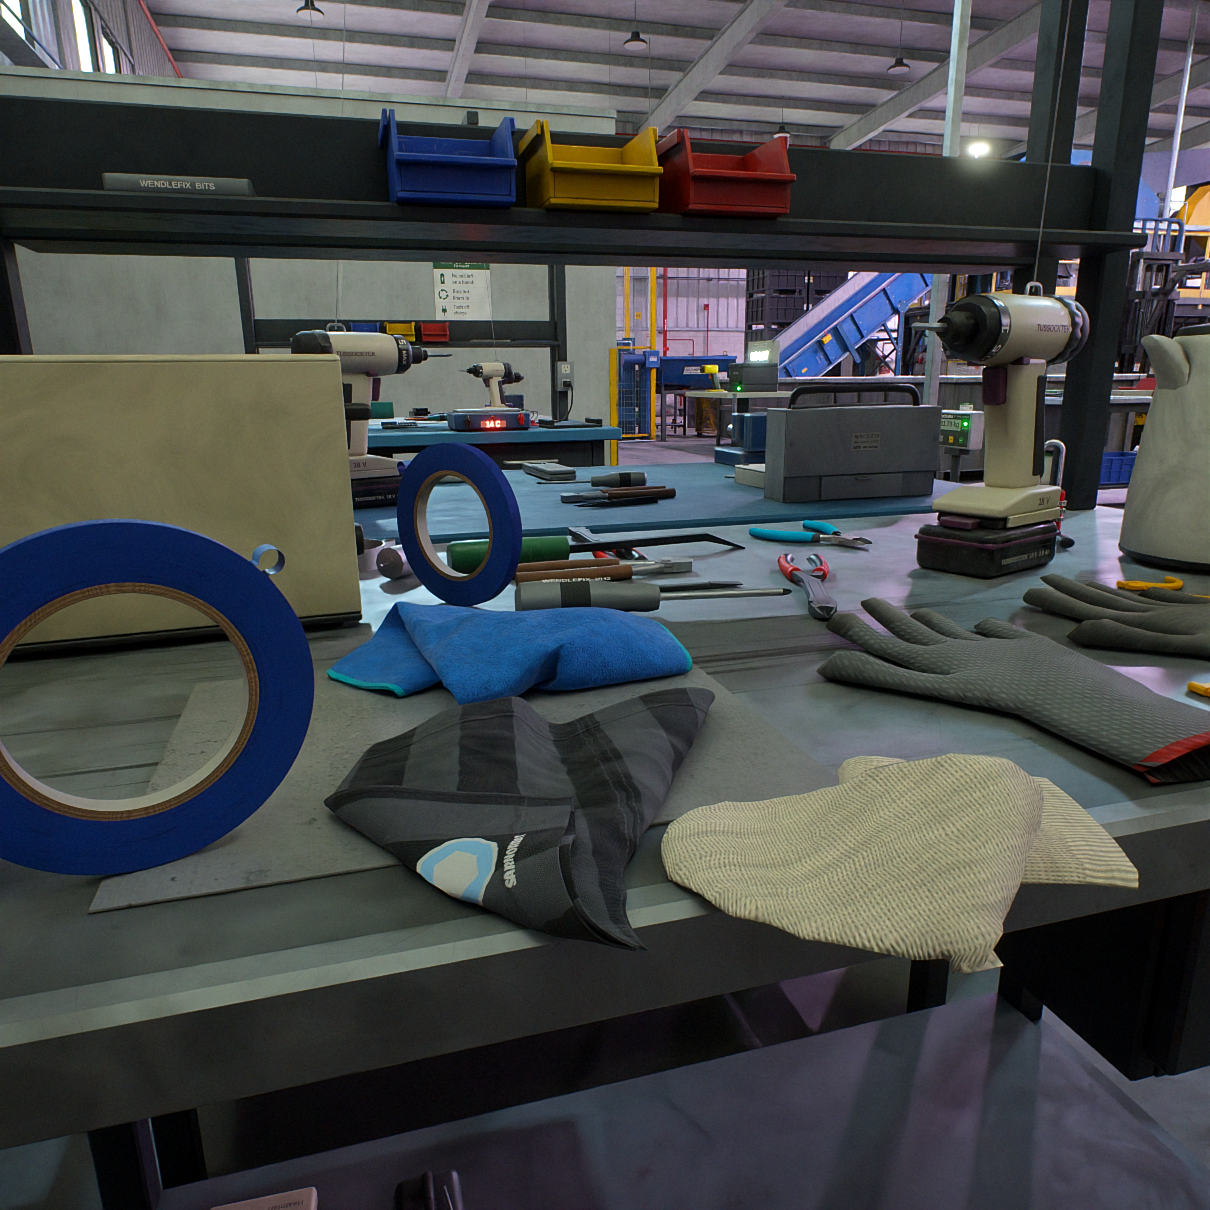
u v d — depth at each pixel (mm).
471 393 6718
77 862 296
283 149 783
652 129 782
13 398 510
